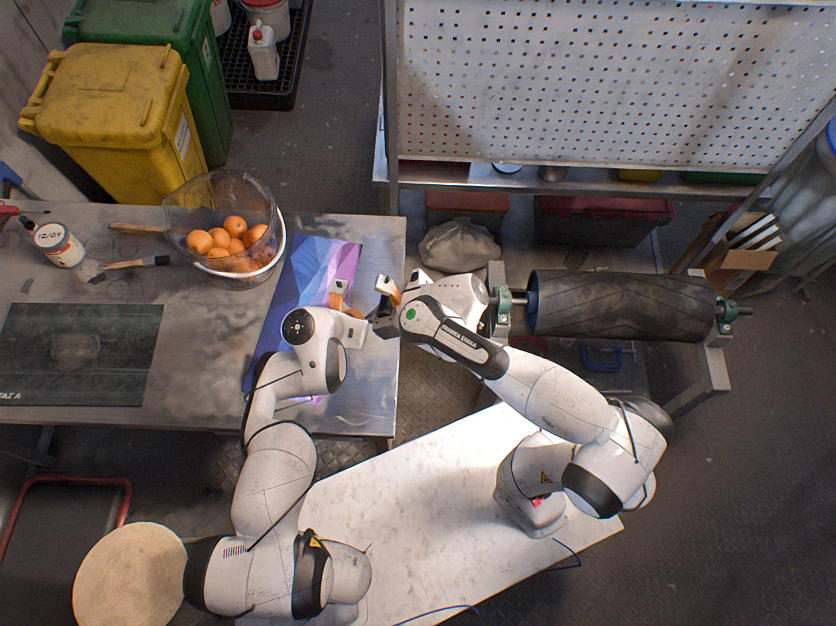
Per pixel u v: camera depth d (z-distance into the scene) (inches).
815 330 107.23
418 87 63.33
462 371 102.33
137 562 65.20
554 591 86.22
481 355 38.30
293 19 137.70
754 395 101.11
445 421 98.05
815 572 88.07
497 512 59.52
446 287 45.24
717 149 70.04
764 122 65.90
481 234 98.98
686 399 78.79
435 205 103.34
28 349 64.70
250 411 39.55
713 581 87.23
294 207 118.57
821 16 54.04
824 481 94.43
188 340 65.89
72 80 84.12
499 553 57.71
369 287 69.51
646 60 59.04
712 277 98.98
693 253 92.92
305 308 41.97
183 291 68.85
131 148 84.91
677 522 91.07
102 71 84.77
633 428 35.53
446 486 60.65
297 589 30.92
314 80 135.90
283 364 42.90
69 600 80.20
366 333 46.92
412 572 56.78
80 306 67.31
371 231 73.33
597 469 34.86
